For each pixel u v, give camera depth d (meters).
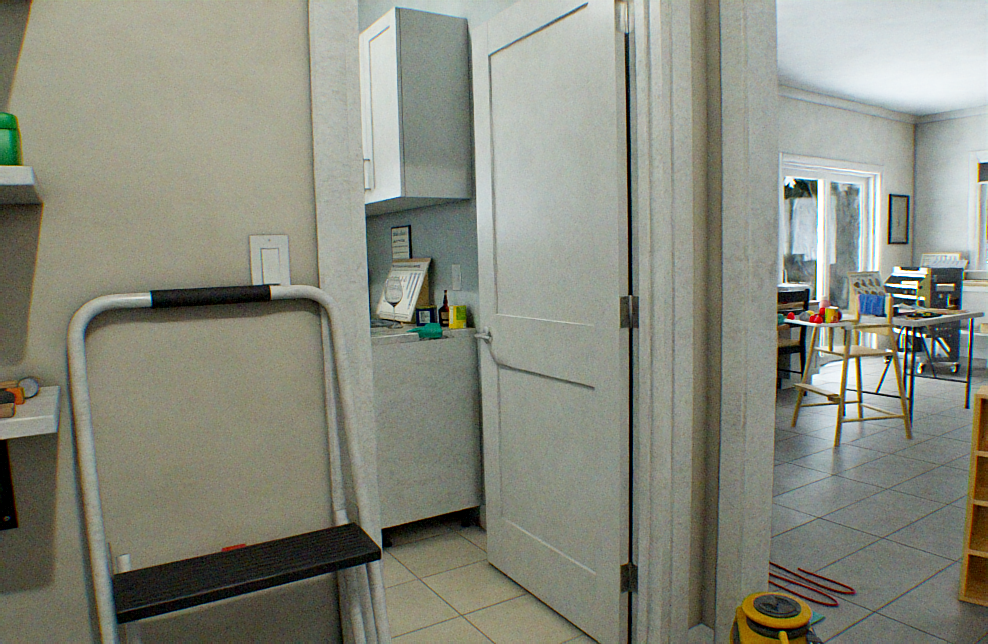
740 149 1.747
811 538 2.830
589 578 2.120
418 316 3.120
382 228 3.785
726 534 1.889
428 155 2.815
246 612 1.280
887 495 3.282
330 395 1.324
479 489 3.080
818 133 6.632
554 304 2.186
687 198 1.805
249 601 1.282
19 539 1.066
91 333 1.103
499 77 2.358
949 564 2.515
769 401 1.867
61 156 1.057
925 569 2.488
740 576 1.874
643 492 1.920
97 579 1.009
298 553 1.130
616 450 1.957
